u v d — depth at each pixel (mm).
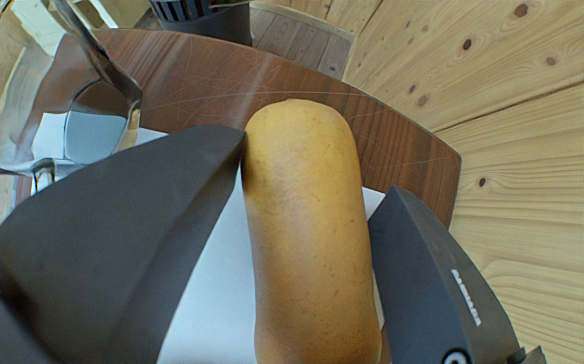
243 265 102
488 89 116
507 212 87
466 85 143
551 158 55
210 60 101
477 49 124
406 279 51
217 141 55
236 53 104
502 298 70
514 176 86
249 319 102
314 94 110
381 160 116
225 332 99
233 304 101
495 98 109
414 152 120
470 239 113
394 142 118
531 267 57
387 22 423
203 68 101
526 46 62
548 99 54
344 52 801
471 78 136
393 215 68
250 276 103
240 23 390
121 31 90
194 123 100
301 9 705
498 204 96
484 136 118
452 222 135
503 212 90
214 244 100
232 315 100
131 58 92
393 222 67
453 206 126
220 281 100
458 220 130
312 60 776
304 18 744
